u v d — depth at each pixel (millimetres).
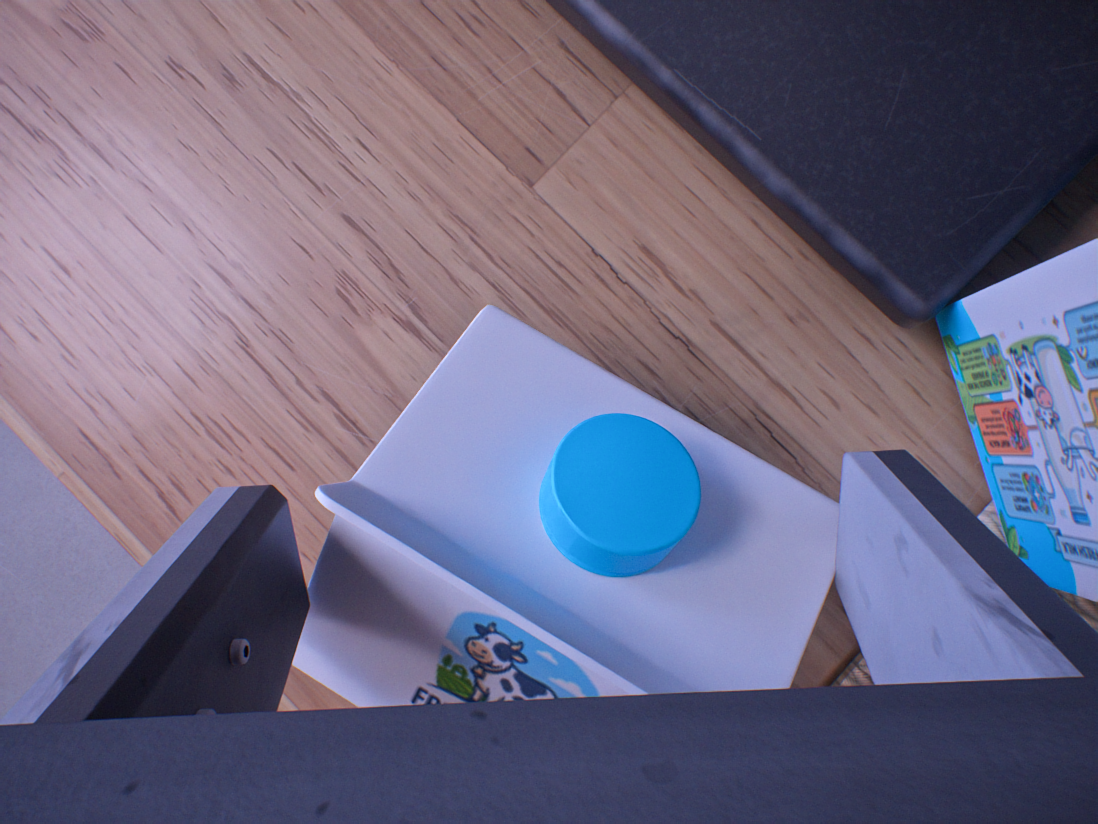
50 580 1181
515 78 218
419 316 218
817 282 209
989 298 171
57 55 229
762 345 210
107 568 1174
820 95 189
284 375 220
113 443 224
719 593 117
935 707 50
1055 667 69
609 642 110
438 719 52
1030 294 155
